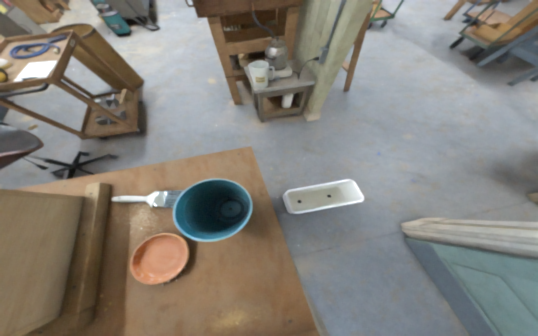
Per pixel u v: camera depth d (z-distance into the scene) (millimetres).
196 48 2510
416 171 1443
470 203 1300
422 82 1996
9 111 1957
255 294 389
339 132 1670
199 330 362
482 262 760
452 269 915
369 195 1353
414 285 1064
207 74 2192
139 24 2949
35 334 339
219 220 464
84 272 389
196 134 1710
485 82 1964
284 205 1334
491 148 1532
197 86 2080
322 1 982
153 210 492
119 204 503
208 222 418
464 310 920
